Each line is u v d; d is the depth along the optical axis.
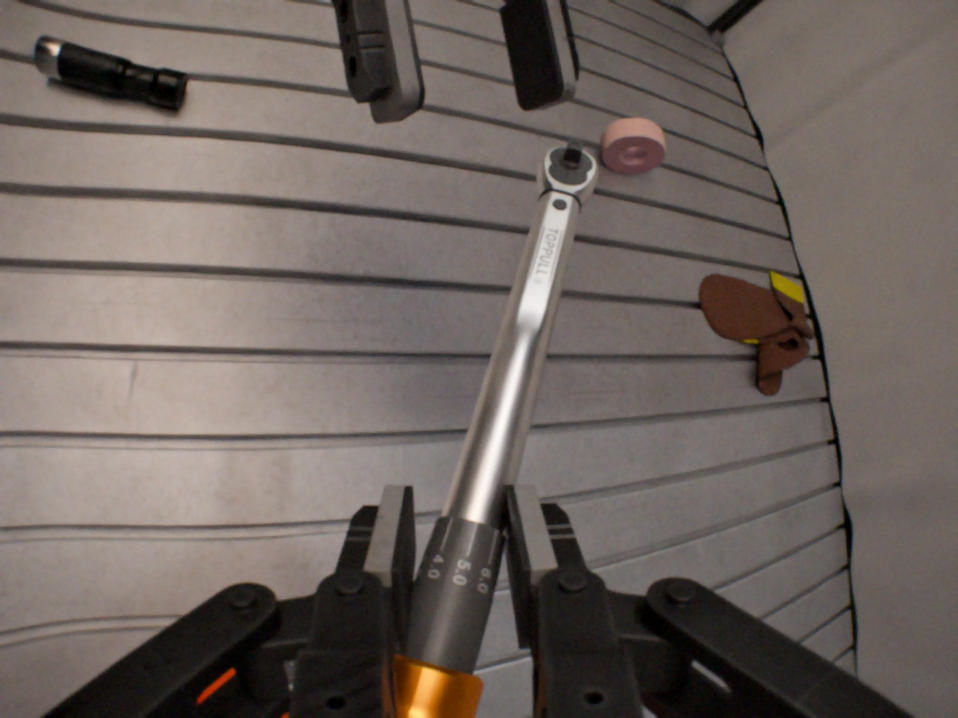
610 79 0.632
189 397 0.322
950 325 0.510
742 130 0.753
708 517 0.497
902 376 0.564
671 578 0.088
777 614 0.511
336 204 0.411
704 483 0.506
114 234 0.321
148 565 0.278
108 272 0.324
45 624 0.239
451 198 0.461
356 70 0.128
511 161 0.505
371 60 0.120
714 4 0.774
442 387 0.409
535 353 0.152
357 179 0.424
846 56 0.618
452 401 0.409
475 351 0.431
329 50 0.447
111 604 0.259
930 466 0.516
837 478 0.627
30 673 0.230
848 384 0.639
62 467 0.268
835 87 0.644
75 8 0.341
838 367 0.660
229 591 0.080
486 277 0.455
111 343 0.304
